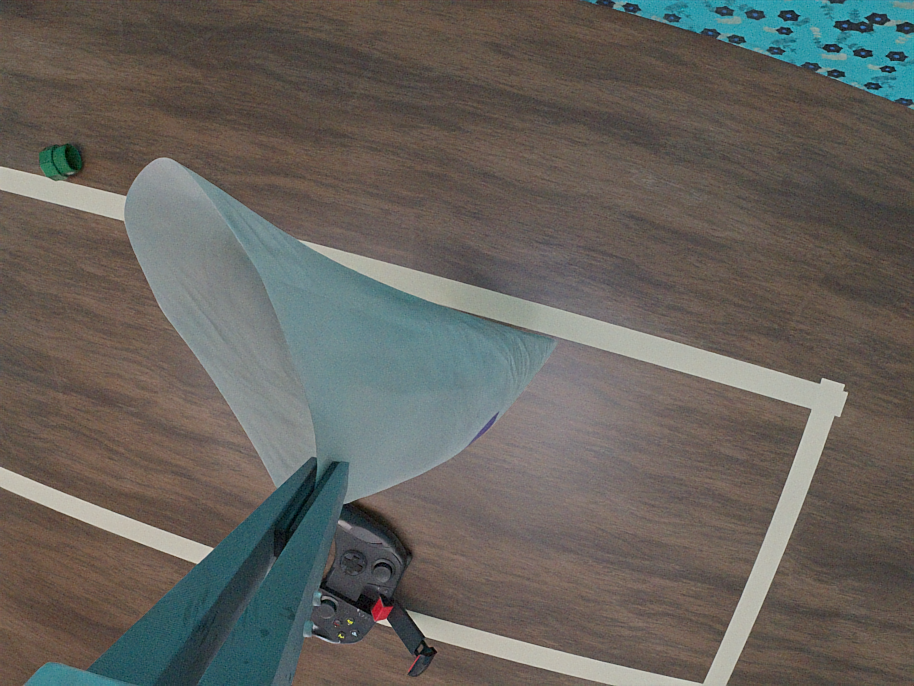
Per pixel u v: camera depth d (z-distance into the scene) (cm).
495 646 60.9
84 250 59.8
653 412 56.4
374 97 55.2
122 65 57.0
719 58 51.7
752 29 47.8
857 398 54.3
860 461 55.0
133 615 64.9
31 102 58.4
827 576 56.7
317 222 57.2
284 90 55.9
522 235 55.5
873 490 55.2
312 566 8.9
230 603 8.3
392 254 56.9
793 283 53.6
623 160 53.8
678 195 53.7
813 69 50.7
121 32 56.6
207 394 60.4
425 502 59.6
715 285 54.4
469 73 54.1
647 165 53.6
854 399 54.3
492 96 54.2
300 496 11.4
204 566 8.4
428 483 59.3
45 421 62.8
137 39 56.5
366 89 55.2
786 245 53.3
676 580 58.2
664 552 58.0
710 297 54.6
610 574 58.8
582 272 55.4
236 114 56.6
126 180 58.5
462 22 53.6
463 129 54.8
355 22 54.4
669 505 57.4
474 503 59.2
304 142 56.3
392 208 56.3
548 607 59.8
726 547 57.3
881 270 52.6
